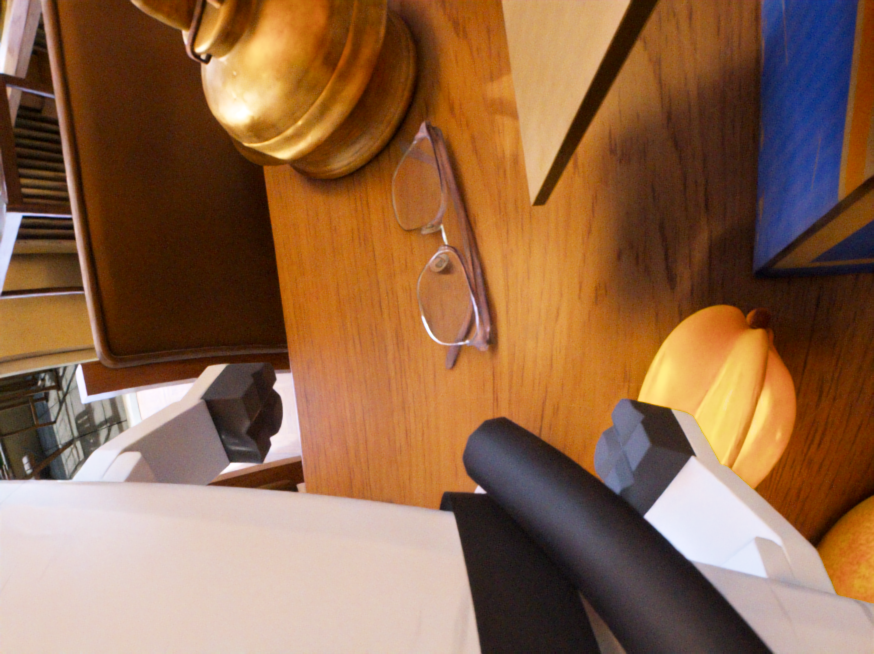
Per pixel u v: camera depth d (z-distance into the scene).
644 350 0.117
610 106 0.073
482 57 0.087
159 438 0.065
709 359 0.083
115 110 0.148
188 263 0.227
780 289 0.069
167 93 0.162
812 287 0.061
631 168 0.082
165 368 0.261
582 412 0.151
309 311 0.231
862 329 0.055
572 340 0.138
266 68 0.090
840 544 0.065
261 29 0.077
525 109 0.051
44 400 3.112
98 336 0.215
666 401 0.099
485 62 0.088
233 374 0.071
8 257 0.767
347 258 0.193
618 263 0.107
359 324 0.212
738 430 0.079
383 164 0.146
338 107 0.106
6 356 1.266
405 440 0.231
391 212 0.160
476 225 0.138
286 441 1.283
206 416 0.070
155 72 0.149
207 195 0.212
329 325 0.227
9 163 0.518
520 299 0.145
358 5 0.071
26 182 0.935
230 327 0.270
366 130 0.129
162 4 0.067
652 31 0.050
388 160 0.143
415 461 0.233
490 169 0.118
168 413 0.066
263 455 0.080
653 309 0.106
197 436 0.071
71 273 1.323
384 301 0.194
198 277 0.237
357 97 0.101
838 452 0.074
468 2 0.075
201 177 0.204
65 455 3.313
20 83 0.442
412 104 0.117
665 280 0.097
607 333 0.125
